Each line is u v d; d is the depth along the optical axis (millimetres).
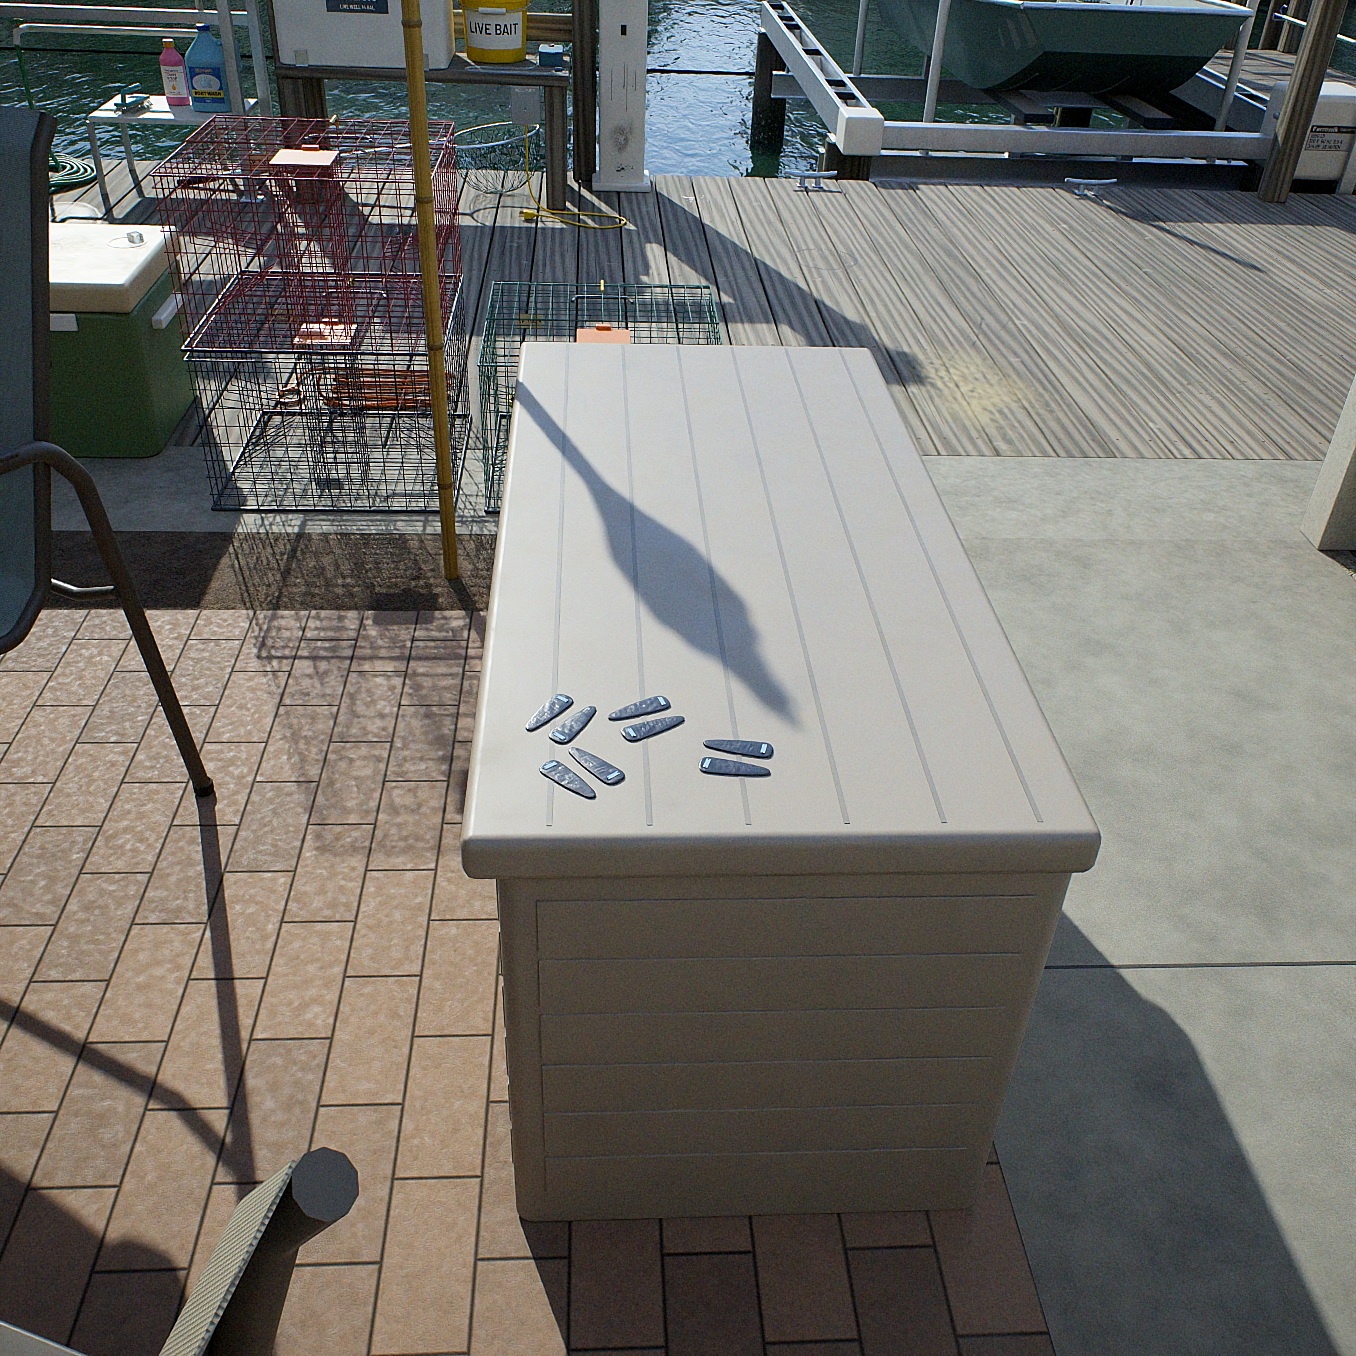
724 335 3674
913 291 4057
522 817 1095
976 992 1230
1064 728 2203
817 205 4824
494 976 1702
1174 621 2503
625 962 1178
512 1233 1406
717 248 4341
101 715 2123
